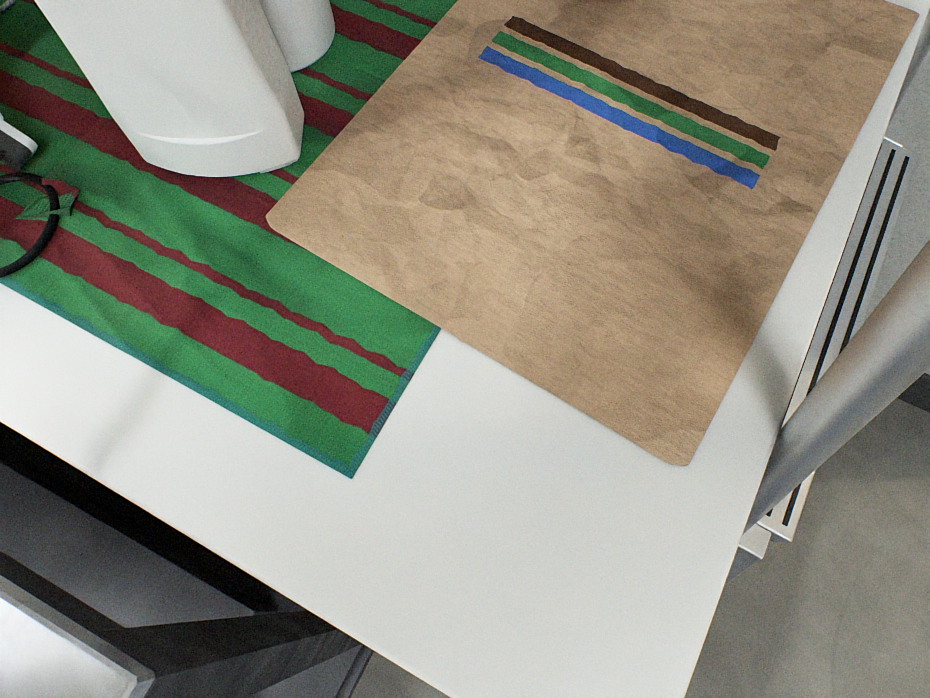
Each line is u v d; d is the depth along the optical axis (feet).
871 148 1.111
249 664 1.073
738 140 1.115
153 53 0.834
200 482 0.897
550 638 0.818
